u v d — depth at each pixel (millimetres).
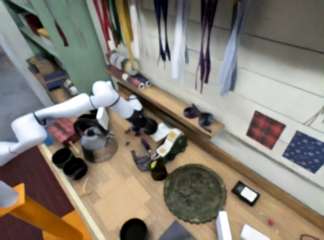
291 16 474
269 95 636
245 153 919
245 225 828
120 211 931
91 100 738
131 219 837
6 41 2001
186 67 857
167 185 985
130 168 1092
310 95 542
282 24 497
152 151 1158
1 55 4586
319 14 434
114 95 831
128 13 889
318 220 784
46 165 2280
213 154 1097
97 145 1077
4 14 1902
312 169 671
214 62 727
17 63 2157
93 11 1245
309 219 819
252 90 673
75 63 1385
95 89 761
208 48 652
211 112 903
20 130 697
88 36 1353
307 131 608
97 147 1079
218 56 699
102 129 1055
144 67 1124
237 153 964
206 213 887
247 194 913
